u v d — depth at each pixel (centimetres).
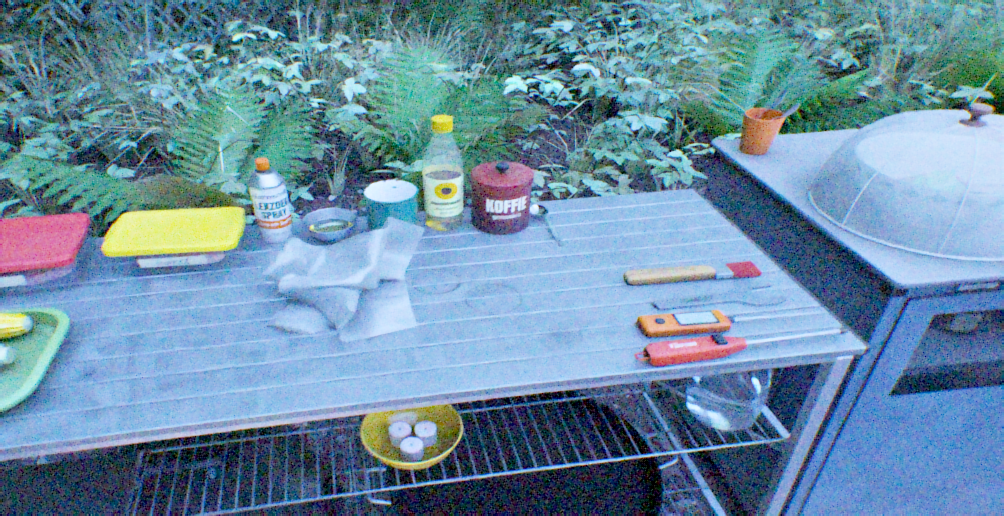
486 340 93.4
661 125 322.7
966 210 106.3
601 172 271.3
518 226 116.8
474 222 118.4
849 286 112.0
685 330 93.1
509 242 114.9
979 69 306.7
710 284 104.1
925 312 106.1
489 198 112.9
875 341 109.4
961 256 105.4
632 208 124.3
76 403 84.7
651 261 109.5
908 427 124.4
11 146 257.8
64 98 356.4
